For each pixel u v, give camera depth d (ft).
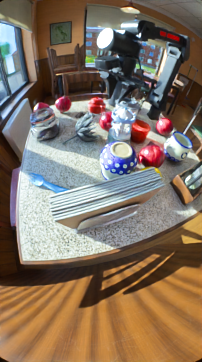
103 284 1.165
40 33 2.399
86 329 0.307
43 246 0.680
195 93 8.350
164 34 0.350
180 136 1.049
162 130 1.267
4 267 1.463
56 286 1.167
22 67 3.495
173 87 4.729
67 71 3.698
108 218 0.650
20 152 3.073
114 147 0.799
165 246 2.239
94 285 1.170
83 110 1.563
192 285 0.482
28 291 0.855
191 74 6.207
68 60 5.150
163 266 1.195
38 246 0.673
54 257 0.651
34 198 0.854
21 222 0.742
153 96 1.263
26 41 2.102
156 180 0.526
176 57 0.648
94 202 0.458
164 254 1.703
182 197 0.899
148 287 0.793
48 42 3.327
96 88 7.849
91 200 0.456
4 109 2.692
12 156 3.026
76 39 3.695
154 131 1.420
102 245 0.727
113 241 0.745
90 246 0.718
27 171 0.975
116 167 0.768
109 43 0.419
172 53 0.653
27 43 2.259
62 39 3.418
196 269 0.685
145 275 1.128
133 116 0.854
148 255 2.060
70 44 3.979
